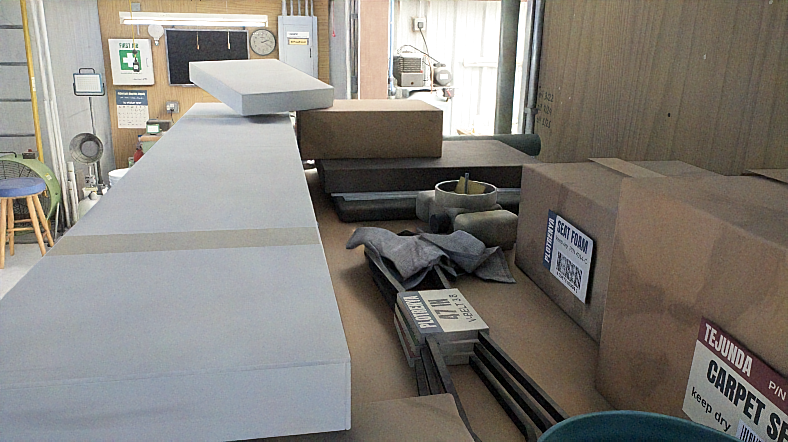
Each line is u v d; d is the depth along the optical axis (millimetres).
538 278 867
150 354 333
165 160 819
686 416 470
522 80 1887
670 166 903
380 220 1155
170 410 323
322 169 1218
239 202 627
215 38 5769
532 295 842
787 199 490
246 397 329
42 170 5261
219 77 1230
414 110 1272
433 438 352
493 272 913
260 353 336
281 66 1372
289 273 447
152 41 5692
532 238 883
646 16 1275
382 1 5246
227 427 332
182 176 733
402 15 6094
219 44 5791
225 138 991
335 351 339
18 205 5428
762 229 412
